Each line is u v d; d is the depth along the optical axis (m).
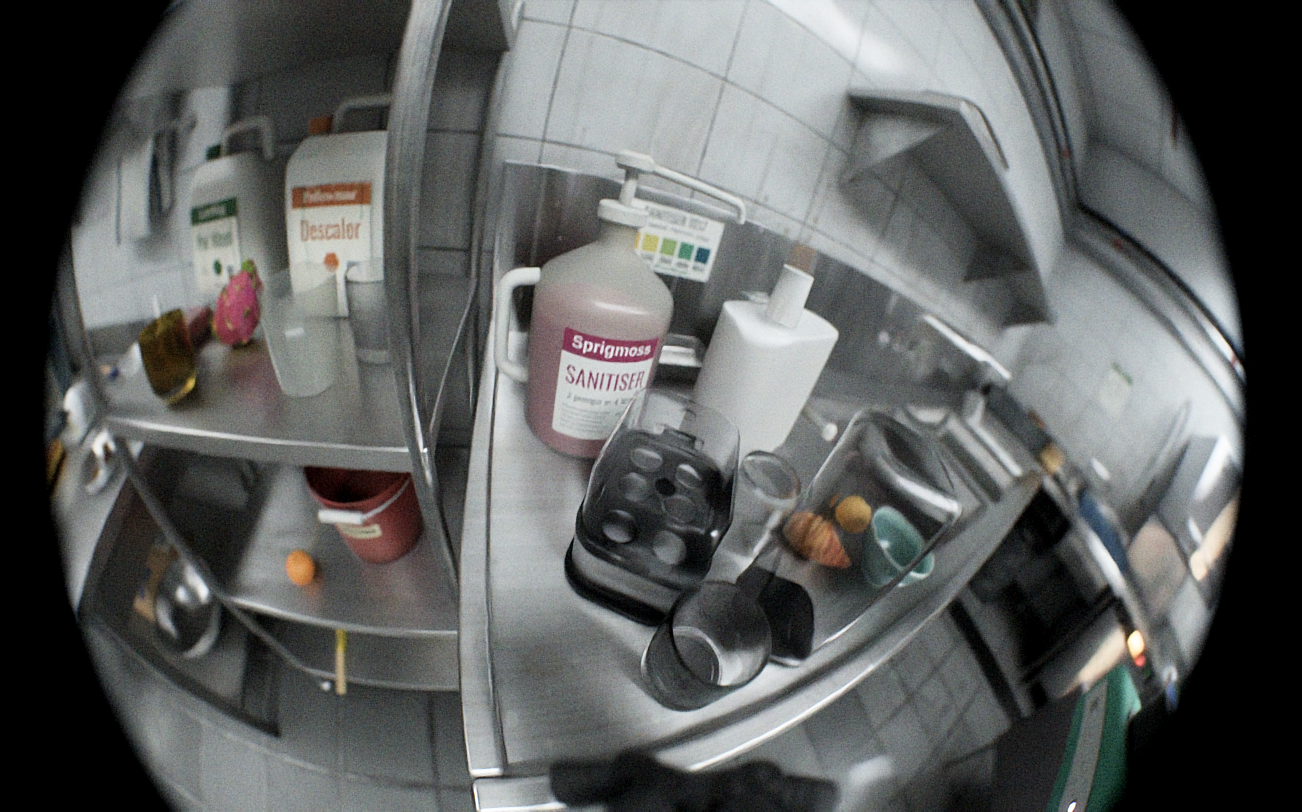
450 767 0.586
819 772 0.750
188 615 0.295
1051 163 0.705
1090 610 0.702
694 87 0.500
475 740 0.171
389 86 0.347
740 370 0.406
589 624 0.292
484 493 0.344
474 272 0.564
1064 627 0.897
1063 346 1.296
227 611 0.411
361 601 0.441
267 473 0.508
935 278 0.951
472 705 0.191
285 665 0.542
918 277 0.924
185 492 0.504
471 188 0.506
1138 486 0.619
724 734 0.217
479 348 0.683
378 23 0.195
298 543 0.449
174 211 0.200
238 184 0.207
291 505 0.493
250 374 0.240
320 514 0.364
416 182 0.163
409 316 0.204
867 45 0.467
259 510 0.441
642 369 0.410
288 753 0.353
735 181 0.629
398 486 0.458
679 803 0.069
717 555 0.391
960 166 0.508
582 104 0.478
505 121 0.458
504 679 0.231
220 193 0.193
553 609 0.294
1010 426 1.432
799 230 0.729
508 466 0.410
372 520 0.439
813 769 0.760
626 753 0.092
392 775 0.493
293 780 0.301
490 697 0.201
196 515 0.500
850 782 0.707
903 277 0.905
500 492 0.378
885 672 1.077
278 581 0.376
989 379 1.645
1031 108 0.542
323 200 0.279
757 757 0.798
